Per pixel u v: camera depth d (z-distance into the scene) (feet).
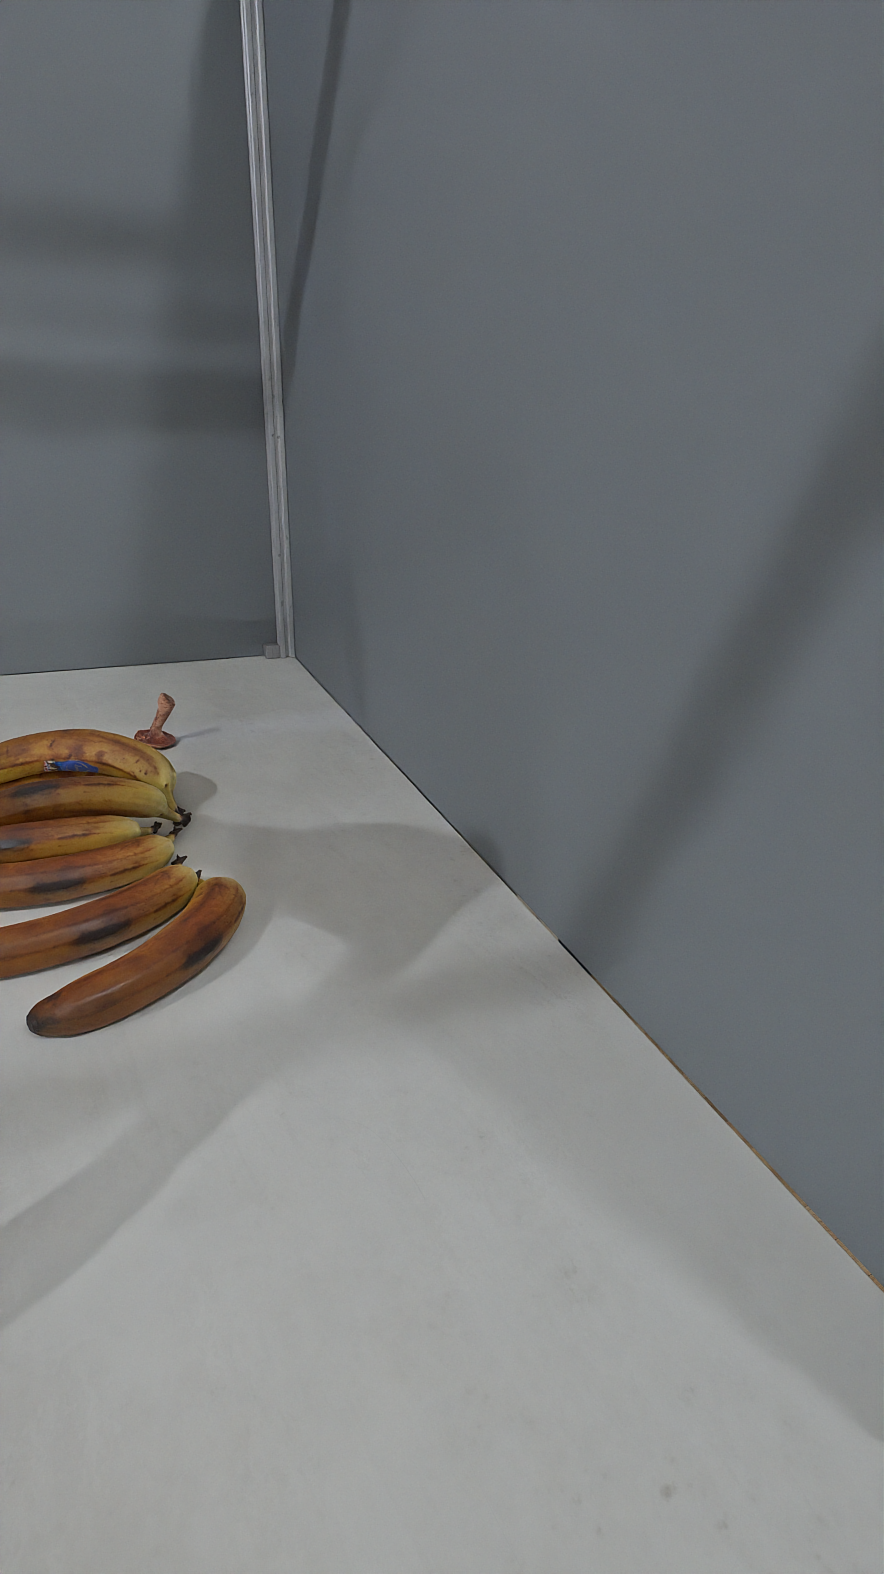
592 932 1.662
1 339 2.932
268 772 2.563
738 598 1.166
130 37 2.764
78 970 1.649
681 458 1.234
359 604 2.768
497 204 1.615
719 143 1.090
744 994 1.270
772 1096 1.245
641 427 1.309
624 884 1.531
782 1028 1.205
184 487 3.348
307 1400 0.955
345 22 2.186
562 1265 1.114
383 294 2.204
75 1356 0.992
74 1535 0.840
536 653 1.714
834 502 1.000
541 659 1.698
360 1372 0.984
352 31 2.152
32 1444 0.910
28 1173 1.219
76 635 3.403
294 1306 1.052
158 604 3.482
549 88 1.412
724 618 1.197
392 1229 1.153
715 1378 0.993
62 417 3.092
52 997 1.466
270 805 2.352
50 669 3.414
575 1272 1.106
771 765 1.152
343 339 2.546
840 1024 1.104
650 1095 1.396
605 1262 1.120
